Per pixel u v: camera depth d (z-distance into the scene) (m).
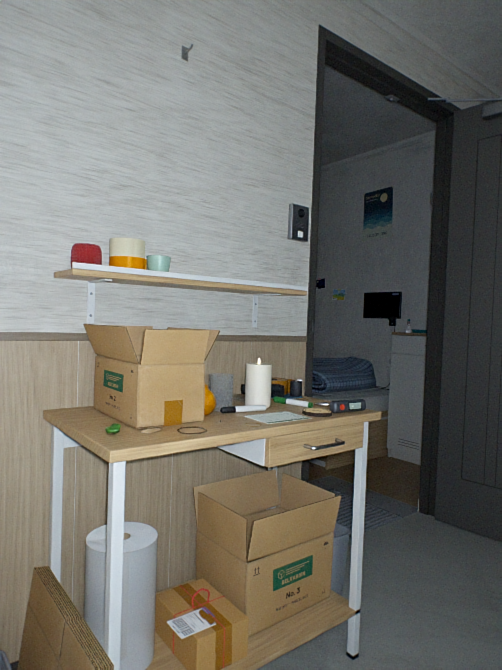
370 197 4.135
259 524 1.233
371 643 1.475
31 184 1.197
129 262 1.236
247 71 1.595
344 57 1.931
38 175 1.207
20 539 1.217
